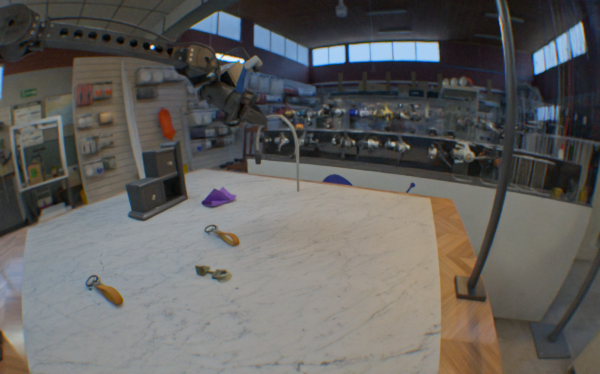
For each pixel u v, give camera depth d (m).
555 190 0.694
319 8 5.561
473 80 6.504
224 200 0.796
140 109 2.652
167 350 0.225
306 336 0.273
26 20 0.084
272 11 5.693
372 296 0.344
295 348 0.253
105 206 0.739
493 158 0.883
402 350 0.233
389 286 0.364
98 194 2.287
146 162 0.695
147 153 0.680
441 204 0.741
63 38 0.161
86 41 0.198
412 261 0.429
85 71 1.774
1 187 1.363
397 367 0.209
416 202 0.762
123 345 0.211
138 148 2.467
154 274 0.383
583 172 1.163
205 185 1.018
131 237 0.518
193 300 0.330
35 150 1.273
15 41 0.084
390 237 0.534
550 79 3.770
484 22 4.194
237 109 0.446
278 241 0.534
